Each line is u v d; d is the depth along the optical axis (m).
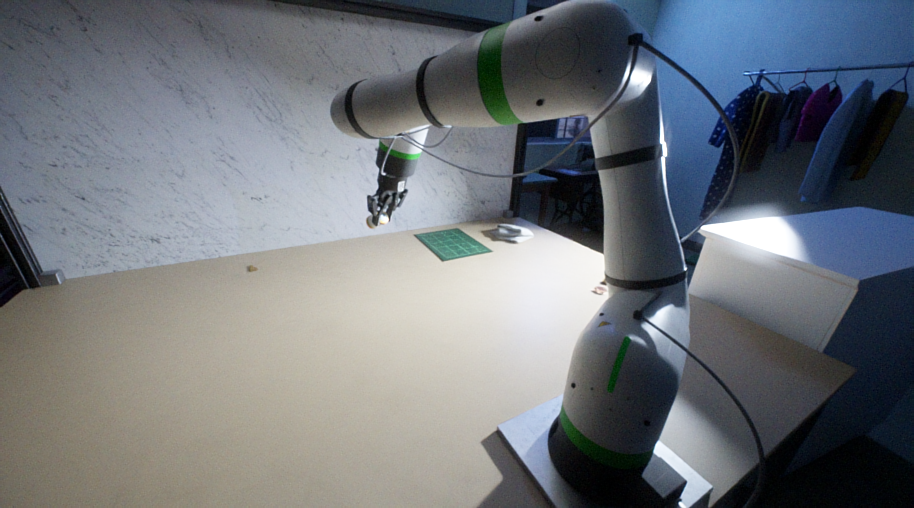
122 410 0.604
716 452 0.563
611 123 0.510
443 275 1.127
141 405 0.615
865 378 1.040
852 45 2.226
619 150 0.514
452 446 0.559
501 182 1.680
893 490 1.210
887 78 2.124
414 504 0.476
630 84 0.398
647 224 0.523
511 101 0.412
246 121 1.100
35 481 0.489
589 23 0.333
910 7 2.011
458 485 0.501
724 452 0.564
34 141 0.898
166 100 0.992
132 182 1.021
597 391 0.432
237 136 1.103
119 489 0.482
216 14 0.976
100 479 0.494
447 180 1.531
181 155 1.053
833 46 2.299
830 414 1.056
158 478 0.498
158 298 0.945
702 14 2.923
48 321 0.834
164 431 0.568
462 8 2.358
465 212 1.642
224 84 1.041
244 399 0.634
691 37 3.023
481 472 0.520
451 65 0.443
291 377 0.688
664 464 0.459
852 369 0.761
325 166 1.264
